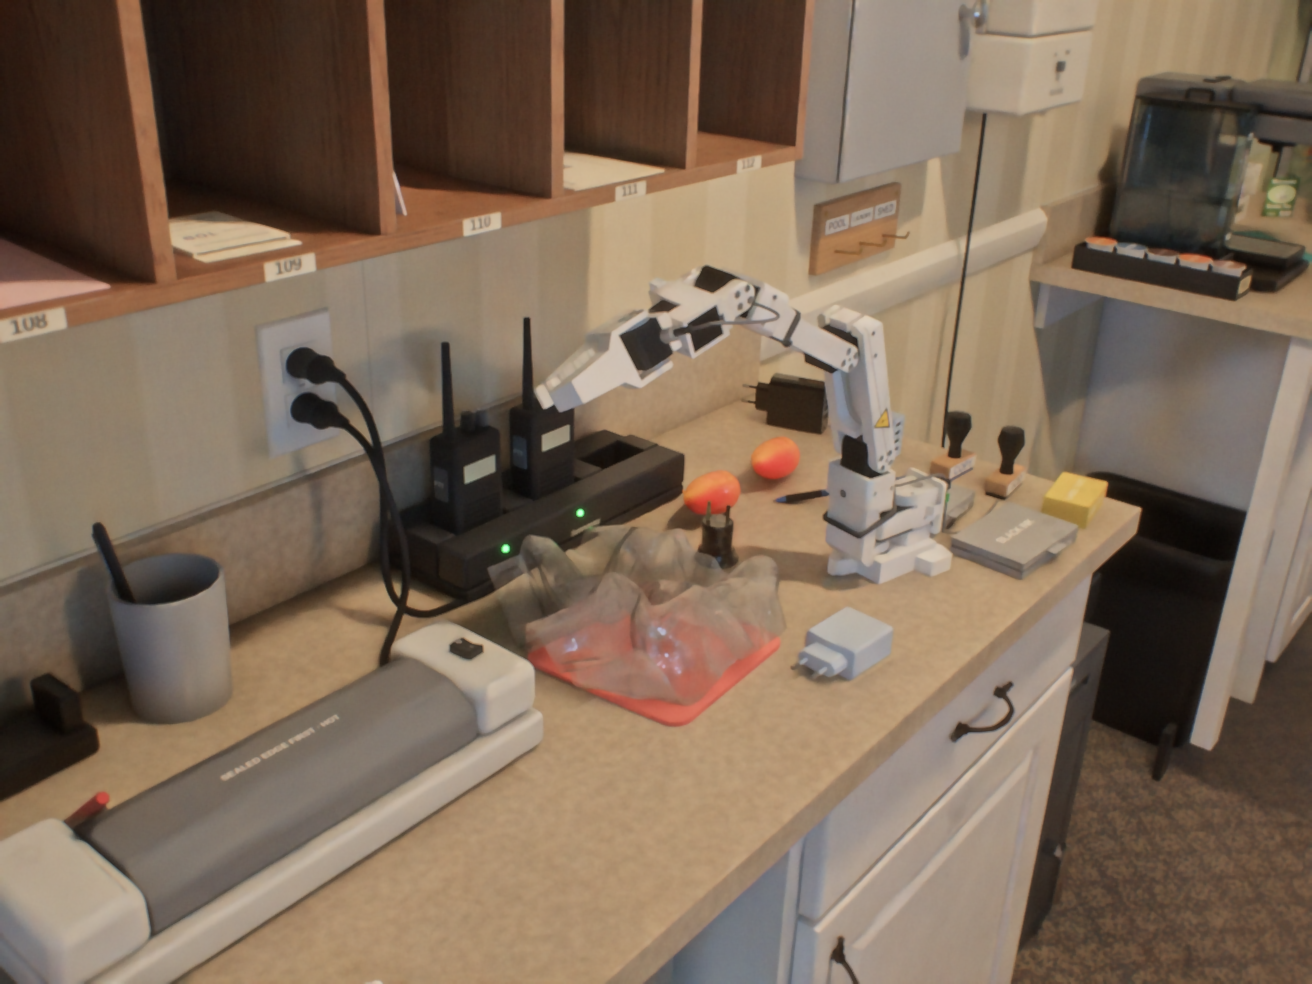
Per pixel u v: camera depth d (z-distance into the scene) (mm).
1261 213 2587
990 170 1944
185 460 985
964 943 1373
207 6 809
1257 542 2085
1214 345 2404
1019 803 1381
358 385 1097
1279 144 2058
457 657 882
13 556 898
